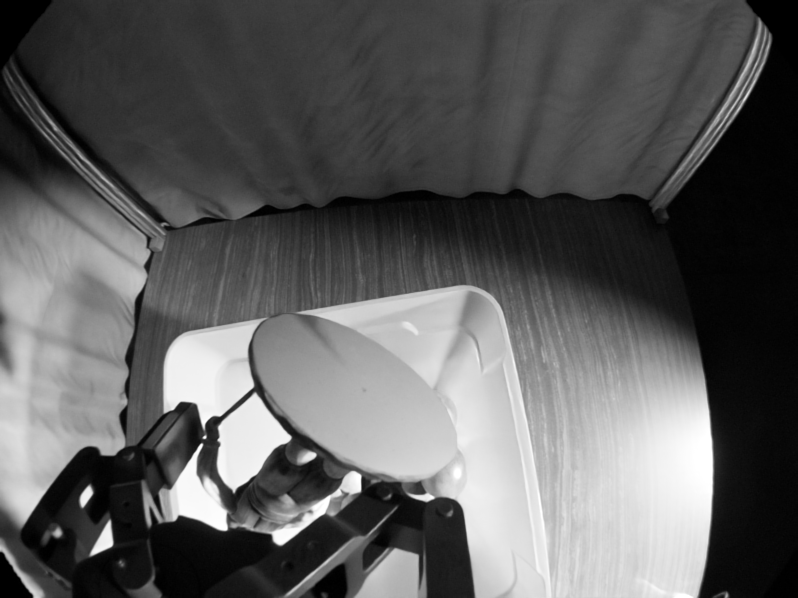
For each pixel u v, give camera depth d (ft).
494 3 1.149
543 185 2.348
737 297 4.624
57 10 0.560
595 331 2.130
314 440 0.264
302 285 2.383
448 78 1.578
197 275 2.485
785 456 3.471
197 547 0.241
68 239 1.677
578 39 1.270
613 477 1.814
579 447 1.903
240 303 2.376
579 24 1.191
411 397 0.371
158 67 1.291
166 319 2.385
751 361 4.222
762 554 2.816
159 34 1.131
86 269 1.911
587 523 1.737
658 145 1.906
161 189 2.209
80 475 0.269
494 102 1.749
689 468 1.751
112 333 2.151
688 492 1.694
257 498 0.434
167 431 0.385
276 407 0.266
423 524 0.306
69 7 0.622
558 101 1.677
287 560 0.232
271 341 0.308
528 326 2.179
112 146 1.680
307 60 1.476
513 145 2.035
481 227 2.434
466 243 2.400
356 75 1.550
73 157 1.518
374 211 2.538
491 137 2.015
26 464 1.135
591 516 1.749
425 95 1.736
